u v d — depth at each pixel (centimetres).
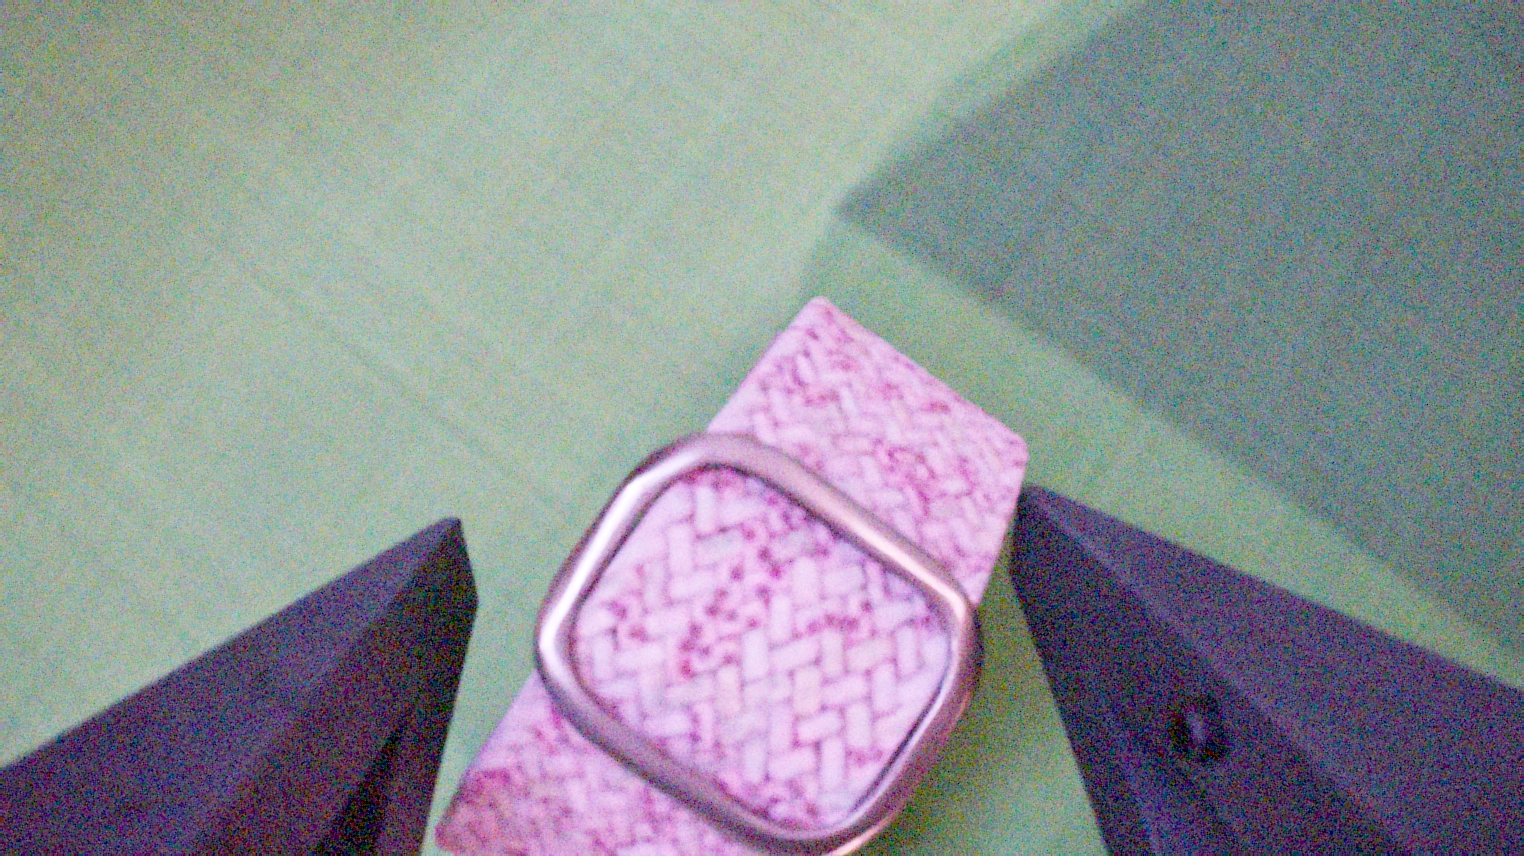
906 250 13.3
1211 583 7.8
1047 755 12.5
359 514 12.6
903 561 8.0
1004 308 13.3
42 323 12.7
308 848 6.8
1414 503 13.2
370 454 12.7
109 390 12.6
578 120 13.3
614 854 8.6
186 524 12.4
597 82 13.4
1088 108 13.7
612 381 12.9
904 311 13.2
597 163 13.3
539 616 7.9
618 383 12.9
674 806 8.2
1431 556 13.1
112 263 12.8
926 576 8.0
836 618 8.0
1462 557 13.1
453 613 9.9
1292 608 7.3
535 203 13.2
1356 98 13.9
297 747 6.7
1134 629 7.9
